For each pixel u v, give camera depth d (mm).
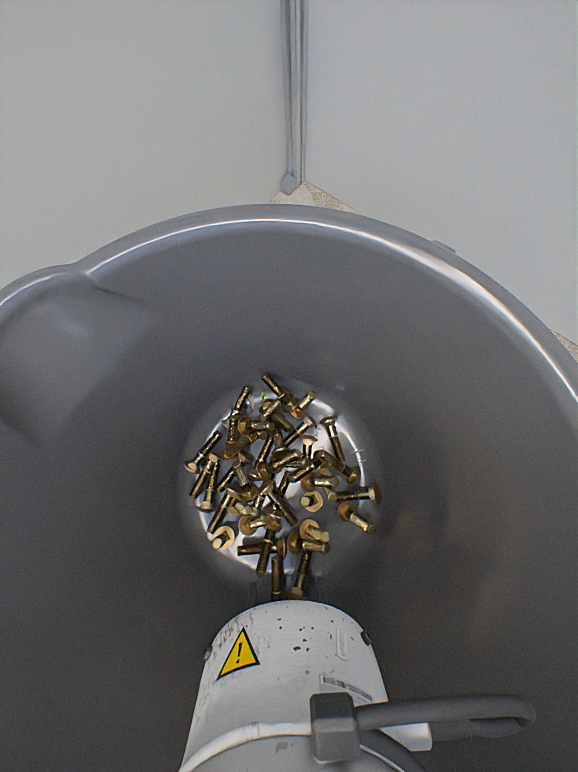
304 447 354
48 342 192
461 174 315
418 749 102
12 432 179
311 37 309
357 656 116
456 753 145
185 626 250
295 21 289
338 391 349
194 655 231
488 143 279
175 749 173
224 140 334
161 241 173
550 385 140
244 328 267
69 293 182
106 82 223
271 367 344
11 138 202
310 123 388
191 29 244
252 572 337
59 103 210
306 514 349
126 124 250
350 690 102
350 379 307
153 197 311
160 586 266
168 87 257
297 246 181
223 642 126
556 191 273
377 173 380
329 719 76
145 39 225
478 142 283
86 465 233
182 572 297
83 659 185
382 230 161
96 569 225
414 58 267
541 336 141
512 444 169
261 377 345
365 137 353
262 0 272
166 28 230
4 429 175
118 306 200
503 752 133
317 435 371
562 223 289
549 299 357
